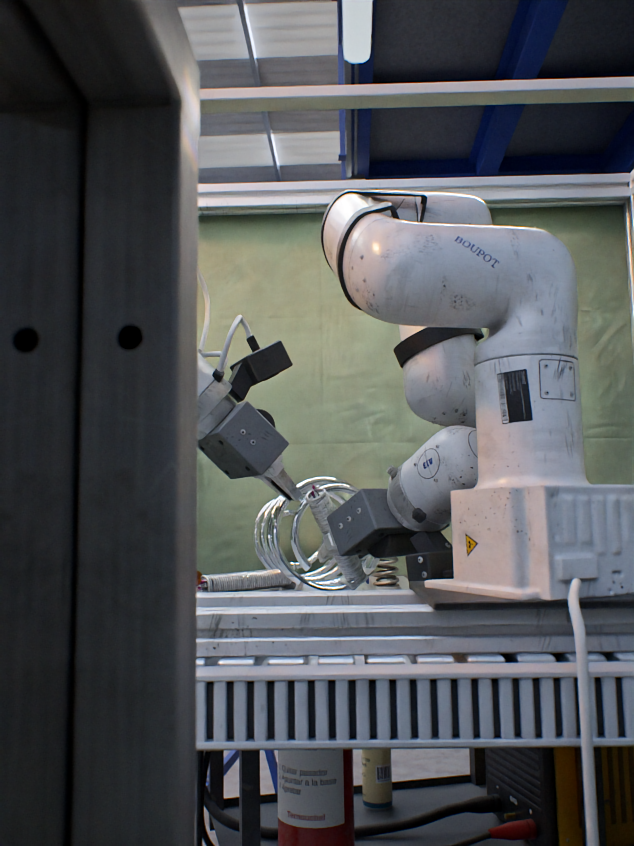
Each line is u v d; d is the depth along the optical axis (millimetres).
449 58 4681
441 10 4238
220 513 1306
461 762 2733
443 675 482
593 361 1318
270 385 1334
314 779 1309
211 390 828
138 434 310
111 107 327
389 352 1341
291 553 1301
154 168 324
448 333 813
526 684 481
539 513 524
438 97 1064
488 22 4347
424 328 813
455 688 485
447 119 5396
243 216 1370
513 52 4576
